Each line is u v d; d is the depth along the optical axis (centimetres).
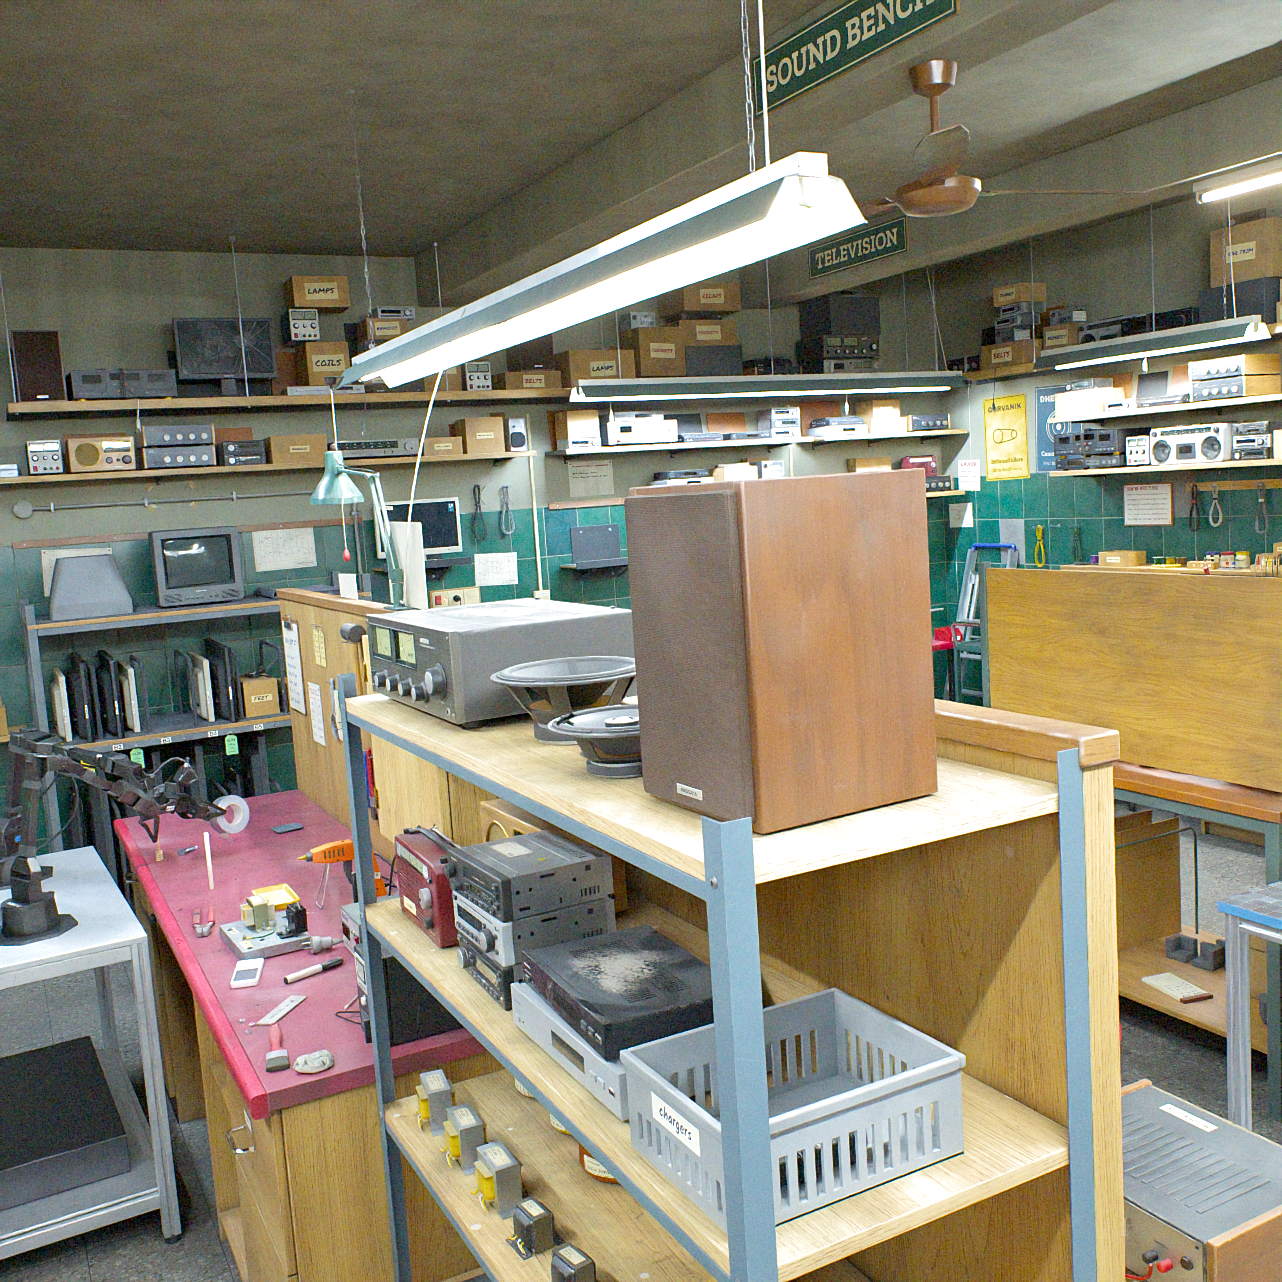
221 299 602.1
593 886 173.0
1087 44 383.3
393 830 254.1
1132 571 657.3
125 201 492.8
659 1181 121.0
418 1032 227.6
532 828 194.0
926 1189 116.7
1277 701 338.5
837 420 740.6
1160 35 379.5
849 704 114.0
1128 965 405.1
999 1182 118.2
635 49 360.9
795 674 110.6
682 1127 117.2
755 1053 103.9
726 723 110.6
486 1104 212.4
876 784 116.2
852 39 323.5
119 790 335.9
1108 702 389.8
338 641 366.1
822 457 769.5
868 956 153.0
